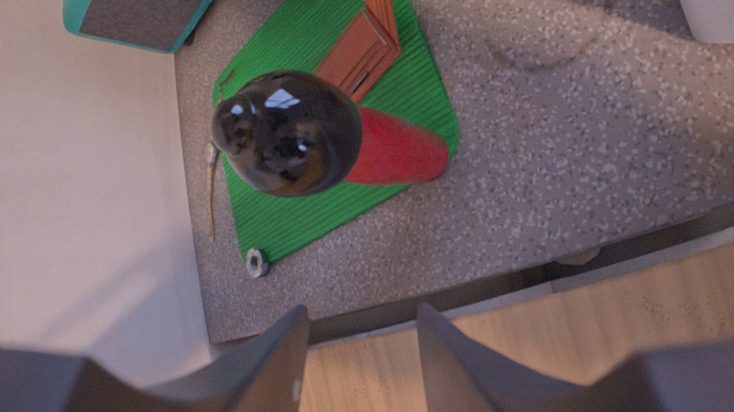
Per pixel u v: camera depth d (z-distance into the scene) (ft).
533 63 0.831
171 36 1.635
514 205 0.856
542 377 0.253
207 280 1.634
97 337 1.360
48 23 1.522
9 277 1.219
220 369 0.275
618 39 0.723
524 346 0.714
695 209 0.643
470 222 0.920
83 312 1.353
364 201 1.101
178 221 1.701
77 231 1.417
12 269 1.232
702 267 0.543
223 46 1.600
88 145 1.528
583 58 0.766
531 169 0.834
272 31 1.376
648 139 0.694
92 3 1.360
